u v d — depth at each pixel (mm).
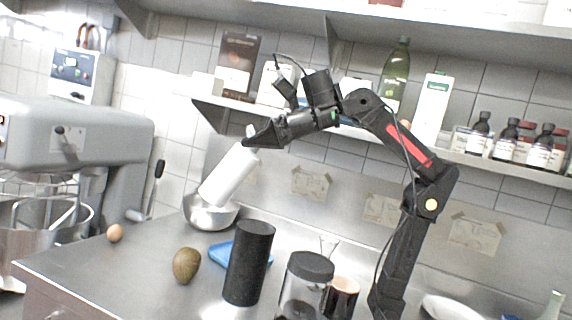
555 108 976
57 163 1008
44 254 801
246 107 999
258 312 774
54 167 1007
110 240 924
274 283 926
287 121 614
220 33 1329
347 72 1170
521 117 1005
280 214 1279
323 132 1211
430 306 979
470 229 1062
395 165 1134
